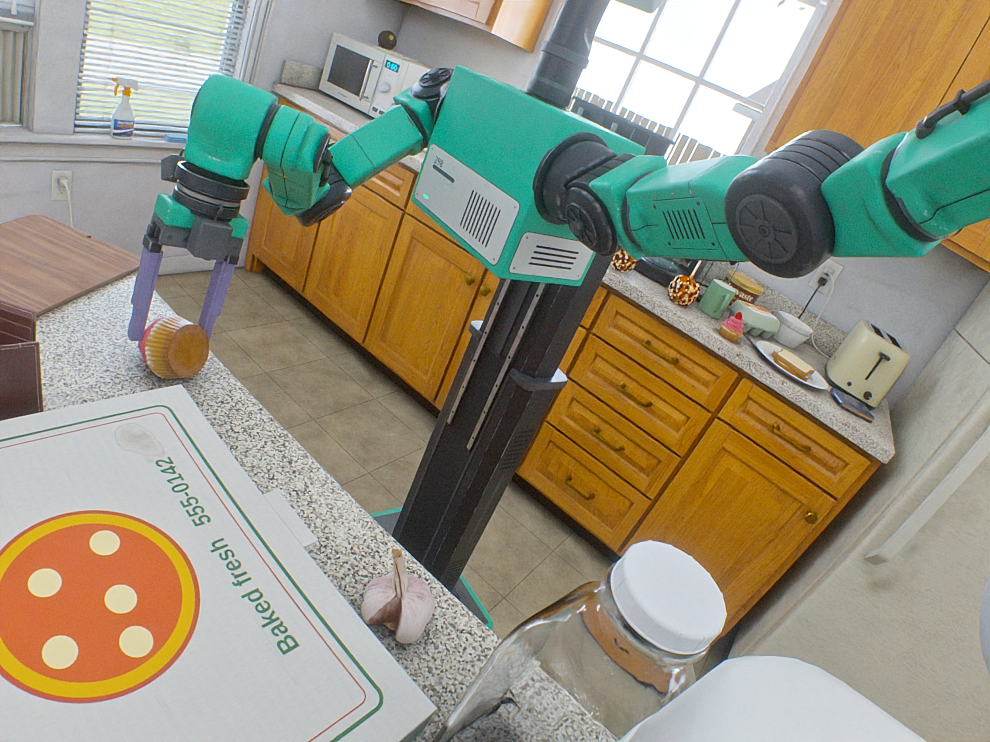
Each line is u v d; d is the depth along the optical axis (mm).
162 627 313
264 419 564
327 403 2077
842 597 1280
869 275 1749
